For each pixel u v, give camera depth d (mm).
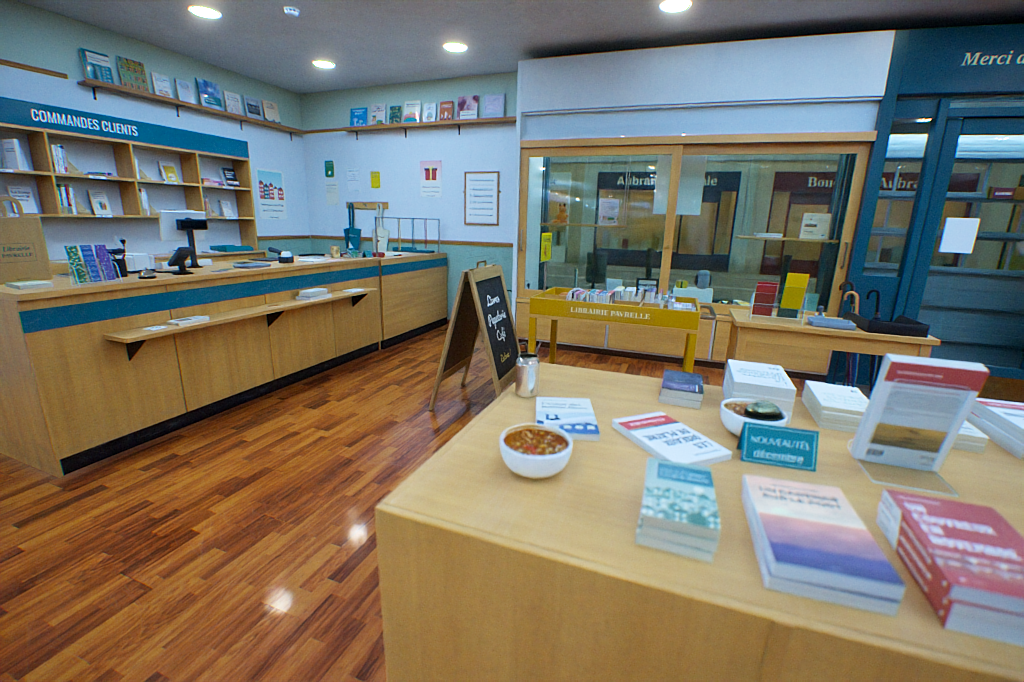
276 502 2017
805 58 3363
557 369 1467
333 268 3712
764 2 3063
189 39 3955
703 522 633
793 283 2263
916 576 593
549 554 638
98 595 1469
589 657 648
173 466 2272
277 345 3265
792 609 550
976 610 503
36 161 3347
